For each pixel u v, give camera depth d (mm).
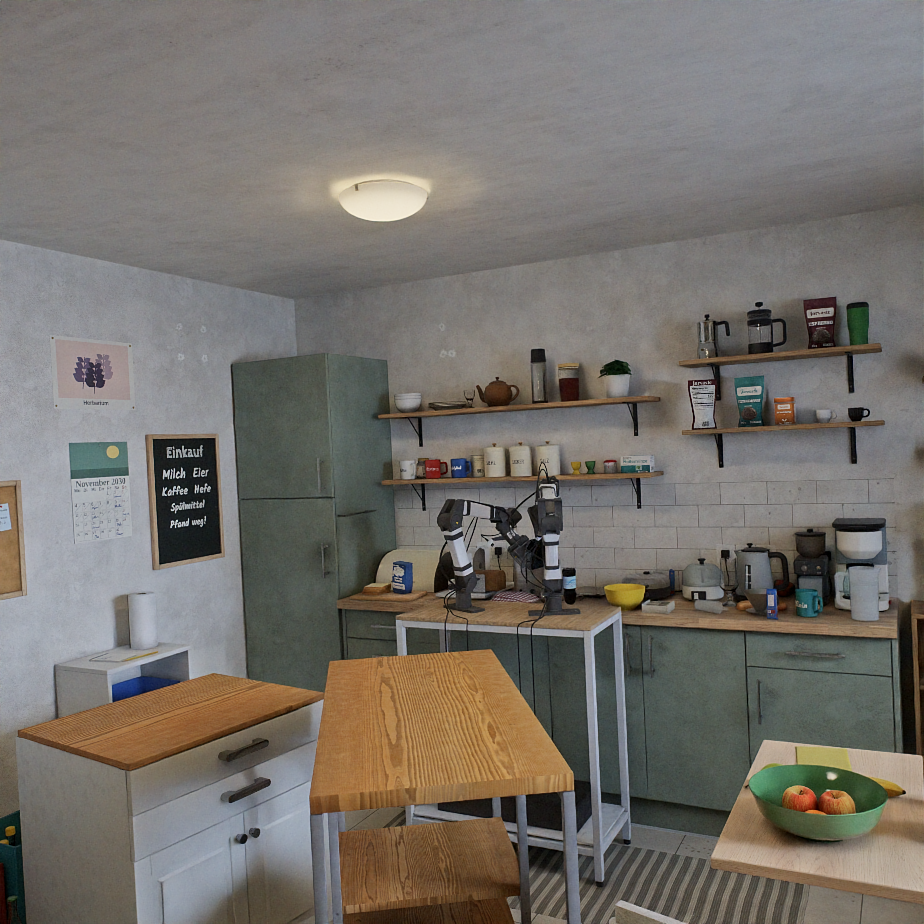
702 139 2583
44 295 3489
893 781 2103
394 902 2185
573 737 3637
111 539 3741
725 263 3816
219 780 2624
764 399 3763
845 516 3626
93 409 3681
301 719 2897
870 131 2584
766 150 2712
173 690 3124
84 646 3601
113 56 1876
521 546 3390
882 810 1781
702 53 2001
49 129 2265
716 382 3742
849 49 2017
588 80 2120
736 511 3831
